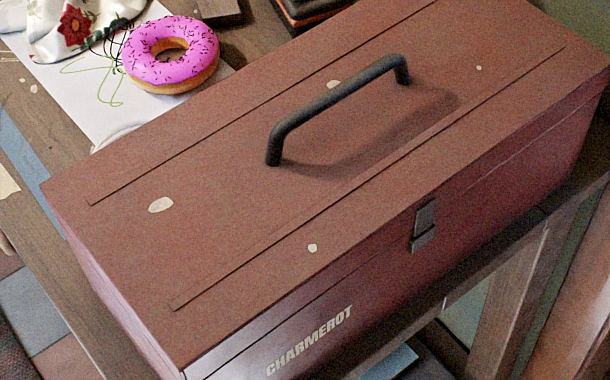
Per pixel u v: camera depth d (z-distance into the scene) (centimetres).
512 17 67.6
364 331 66.6
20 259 168.5
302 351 60.5
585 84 63.2
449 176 57.7
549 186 73.9
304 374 63.9
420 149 59.3
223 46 89.8
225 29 91.5
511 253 73.9
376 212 56.0
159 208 56.9
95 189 58.2
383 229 55.8
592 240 92.1
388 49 65.8
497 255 72.0
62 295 71.2
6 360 153.9
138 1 93.6
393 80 63.7
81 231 56.0
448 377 128.1
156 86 83.2
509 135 59.8
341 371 65.8
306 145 59.9
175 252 54.6
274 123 61.4
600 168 77.5
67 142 82.0
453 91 62.7
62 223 59.4
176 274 53.6
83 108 84.6
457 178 58.5
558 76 63.3
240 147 60.1
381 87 63.3
